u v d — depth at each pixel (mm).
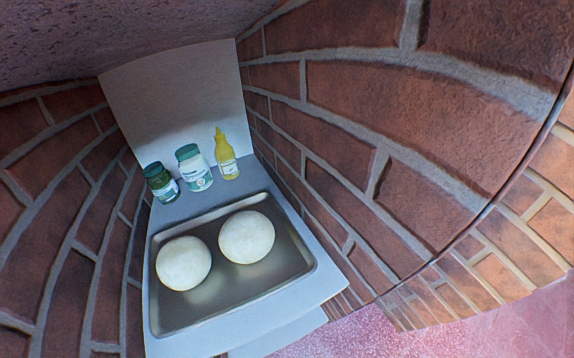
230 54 374
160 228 355
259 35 227
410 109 90
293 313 229
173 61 312
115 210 248
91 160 201
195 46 317
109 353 100
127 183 319
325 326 542
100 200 209
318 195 260
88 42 81
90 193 186
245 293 253
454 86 60
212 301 239
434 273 306
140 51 210
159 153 434
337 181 201
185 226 350
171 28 161
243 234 268
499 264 165
